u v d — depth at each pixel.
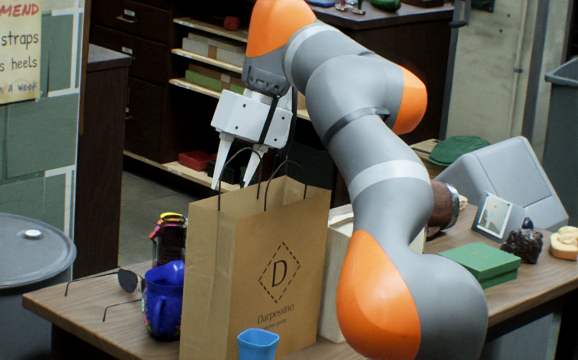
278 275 2.515
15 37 3.581
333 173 5.319
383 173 2.241
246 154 5.982
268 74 2.704
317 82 2.340
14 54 3.592
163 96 5.810
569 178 4.684
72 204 3.898
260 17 2.702
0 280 2.905
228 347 2.451
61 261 3.047
